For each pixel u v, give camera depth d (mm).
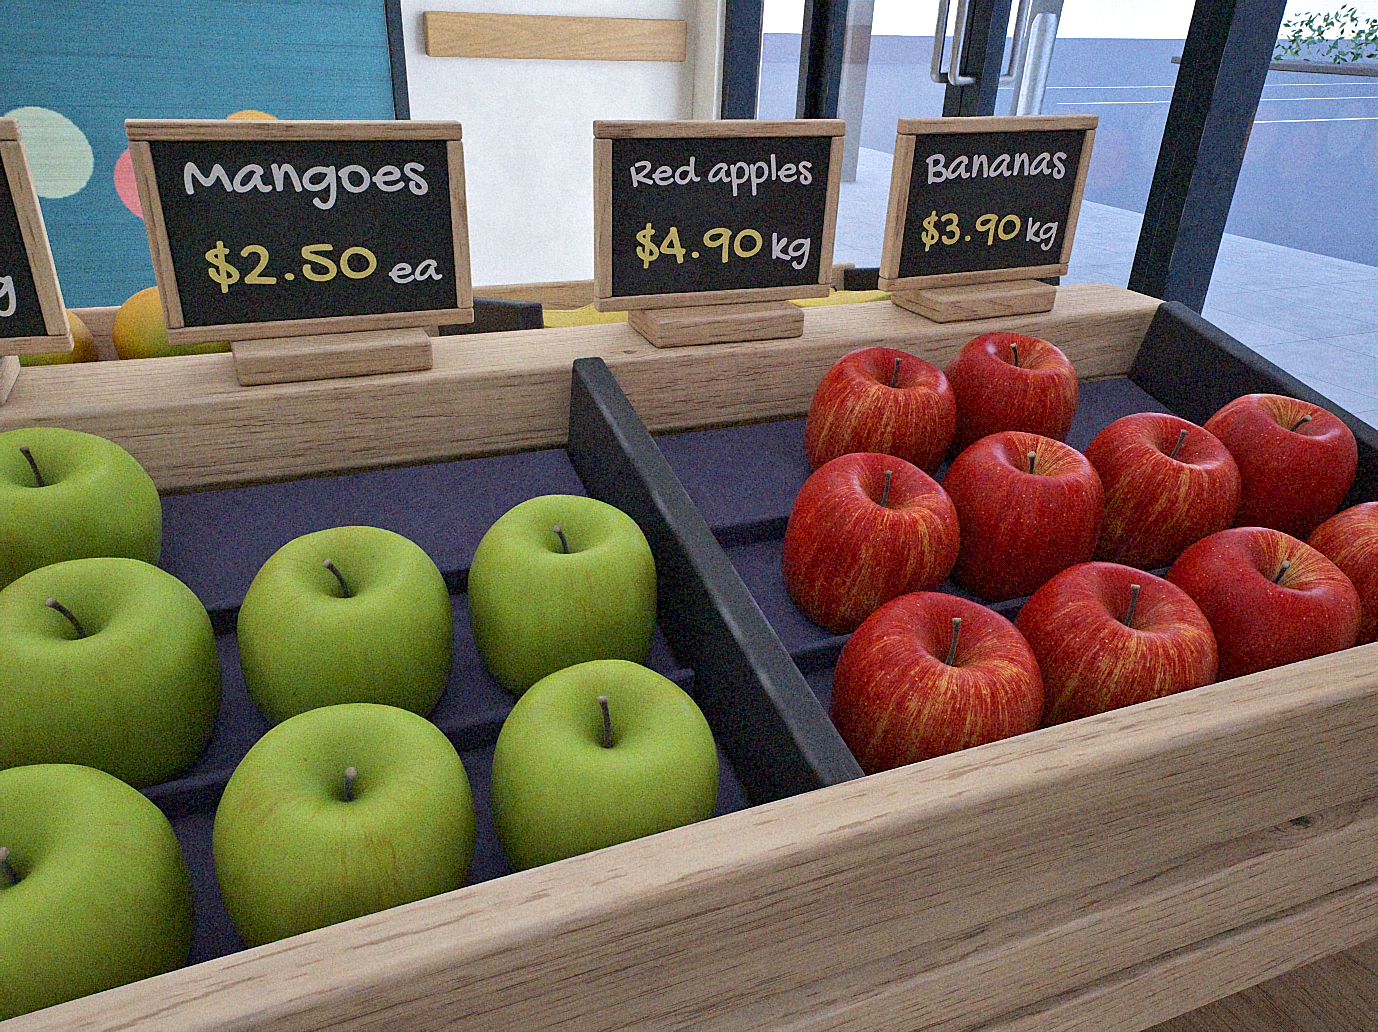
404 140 495
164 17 2587
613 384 504
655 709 335
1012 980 435
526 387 536
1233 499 496
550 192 3164
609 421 480
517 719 330
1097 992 469
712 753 337
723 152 558
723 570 406
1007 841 356
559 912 281
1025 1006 459
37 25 2502
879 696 369
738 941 325
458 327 775
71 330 680
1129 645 389
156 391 481
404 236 512
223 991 255
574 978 299
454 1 2851
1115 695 391
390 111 2864
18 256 454
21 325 465
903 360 541
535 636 382
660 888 291
